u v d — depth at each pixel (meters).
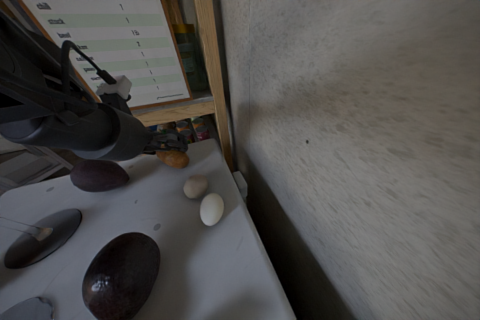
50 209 0.266
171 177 0.317
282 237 0.400
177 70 0.352
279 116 0.236
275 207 0.382
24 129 0.115
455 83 0.074
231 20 0.297
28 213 0.261
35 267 0.201
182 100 0.403
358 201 0.147
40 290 0.183
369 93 0.110
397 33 0.088
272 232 0.481
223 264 0.199
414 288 0.121
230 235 0.226
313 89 0.158
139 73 0.327
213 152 0.378
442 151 0.085
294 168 0.240
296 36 0.158
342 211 0.170
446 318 0.107
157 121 0.426
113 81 0.193
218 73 0.404
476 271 0.086
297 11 0.148
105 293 0.132
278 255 0.496
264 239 0.635
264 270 0.193
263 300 0.172
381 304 0.157
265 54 0.222
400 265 0.127
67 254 0.212
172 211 0.258
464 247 0.088
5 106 0.092
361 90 0.115
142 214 0.255
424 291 0.115
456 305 0.099
